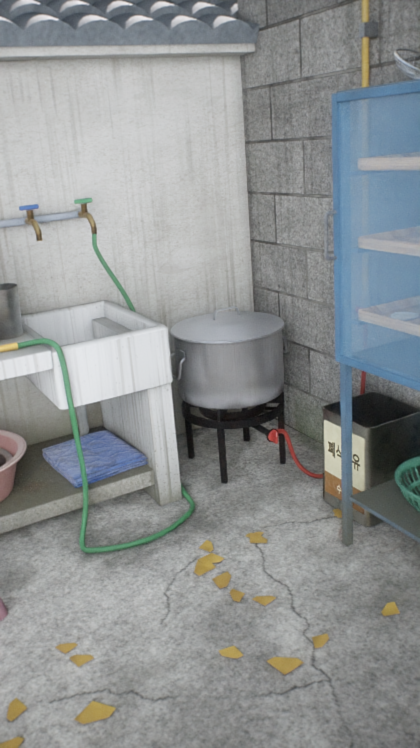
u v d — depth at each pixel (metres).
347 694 1.574
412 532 1.865
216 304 2.971
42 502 2.259
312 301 2.674
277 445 2.857
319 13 2.285
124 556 2.173
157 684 1.649
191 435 2.767
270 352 2.459
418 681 1.595
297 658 1.689
